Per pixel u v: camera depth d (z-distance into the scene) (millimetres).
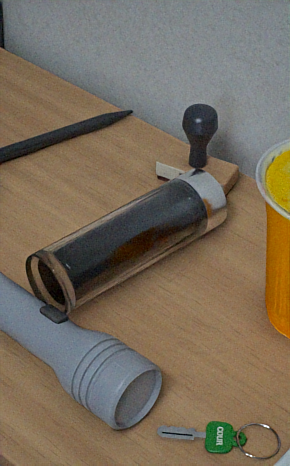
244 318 641
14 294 608
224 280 667
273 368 608
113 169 759
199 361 611
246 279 669
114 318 638
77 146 781
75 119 809
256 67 721
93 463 551
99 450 558
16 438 563
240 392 593
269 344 623
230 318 640
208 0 720
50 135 775
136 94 829
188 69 772
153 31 777
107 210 721
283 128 733
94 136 792
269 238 592
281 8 677
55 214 717
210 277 669
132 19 787
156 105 819
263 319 640
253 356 615
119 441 563
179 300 652
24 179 747
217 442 560
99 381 548
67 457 554
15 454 554
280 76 709
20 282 662
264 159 763
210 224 681
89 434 566
